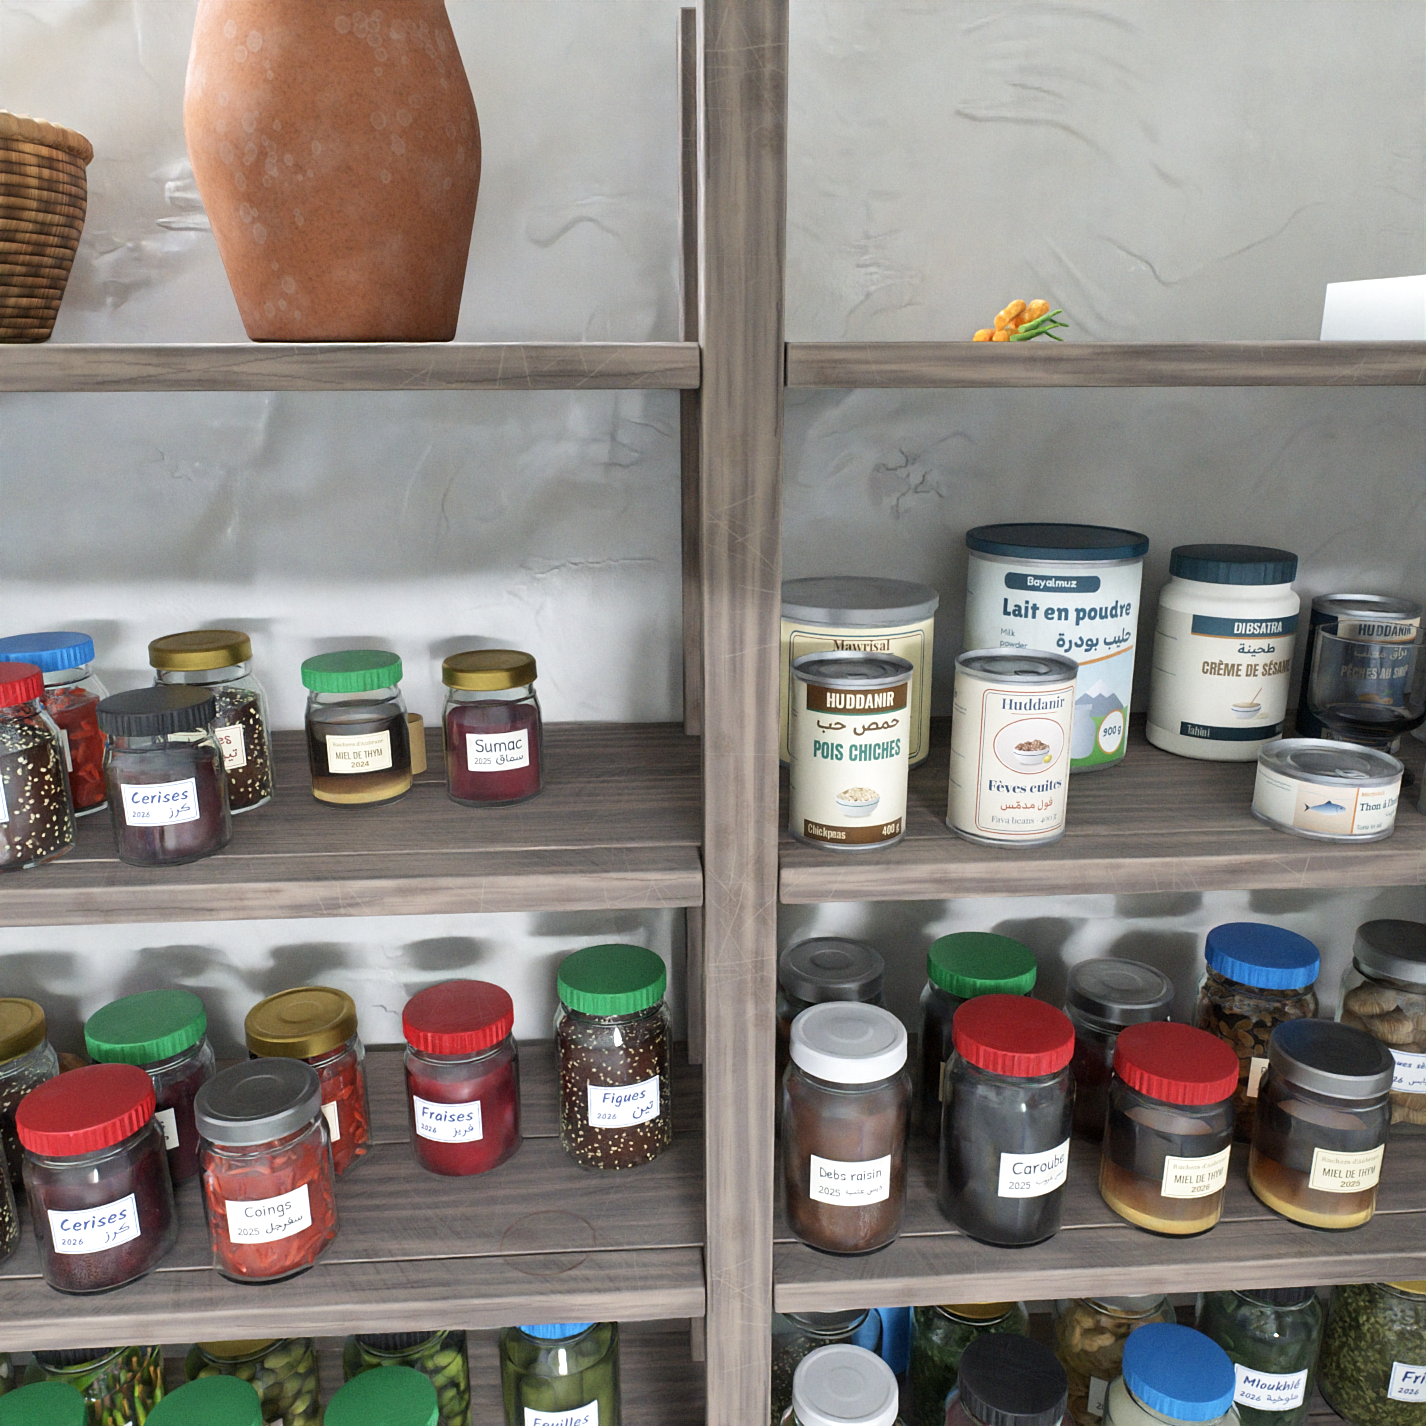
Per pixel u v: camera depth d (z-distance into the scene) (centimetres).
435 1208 90.1
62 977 108.7
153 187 91.2
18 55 88.2
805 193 94.2
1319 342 67.2
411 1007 92.9
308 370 64.2
